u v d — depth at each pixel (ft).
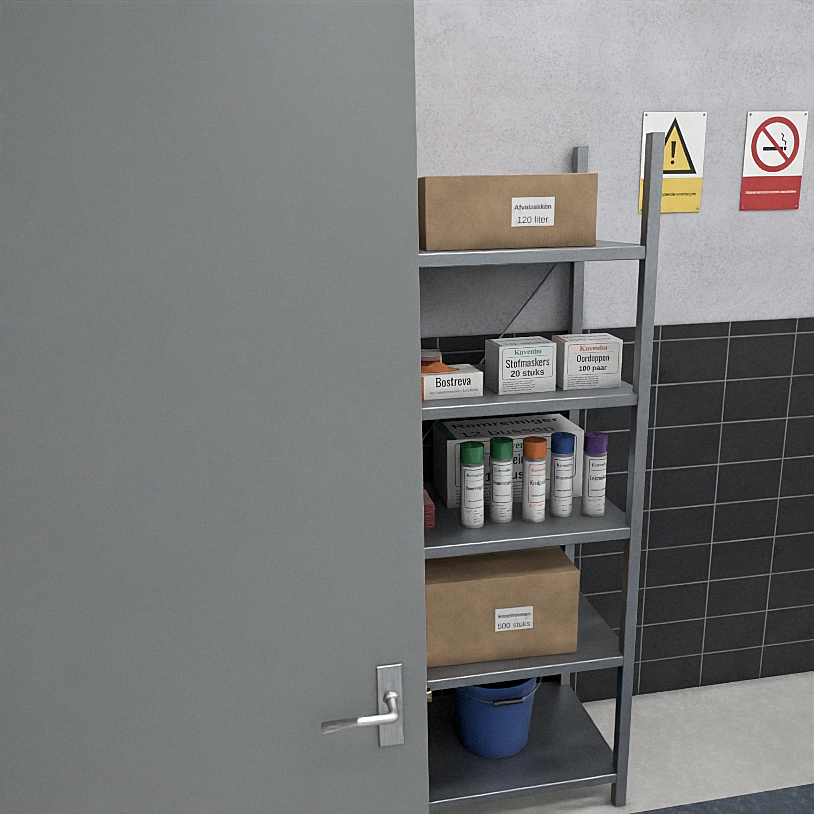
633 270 8.299
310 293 3.610
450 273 7.954
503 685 8.649
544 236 6.541
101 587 3.781
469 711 7.938
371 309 3.679
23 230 3.328
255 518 3.834
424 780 4.398
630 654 7.453
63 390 3.520
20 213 3.309
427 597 7.157
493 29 7.442
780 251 8.549
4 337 3.420
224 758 4.135
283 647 4.035
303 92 3.390
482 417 8.380
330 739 4.222
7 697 3.835
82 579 3.754
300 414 3.744
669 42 7.770
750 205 8.341
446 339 8.093
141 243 3.425
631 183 8.059
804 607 9.790
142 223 3.405
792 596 9.714
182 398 3.625
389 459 3.882
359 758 4.285
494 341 7.004
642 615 9.384
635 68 7.774
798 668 10.017
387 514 3.954
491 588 7.229
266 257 3.535
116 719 3.968
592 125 7.838
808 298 8.754
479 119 7.626
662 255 8.316
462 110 7.576
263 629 3.990
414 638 4.160
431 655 7.315
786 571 9.603
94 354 3.506
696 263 8.408
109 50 3.217
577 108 7.769
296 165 3.460
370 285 3.650
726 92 8.000
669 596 9.385
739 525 9.312
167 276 3.479
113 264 3.426
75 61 3.205
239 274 3.532
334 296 3.633
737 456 9.069
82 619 3.804
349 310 3.662
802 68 8.080
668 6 7.681
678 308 8.501
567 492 7.336
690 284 8.456
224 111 3.352
